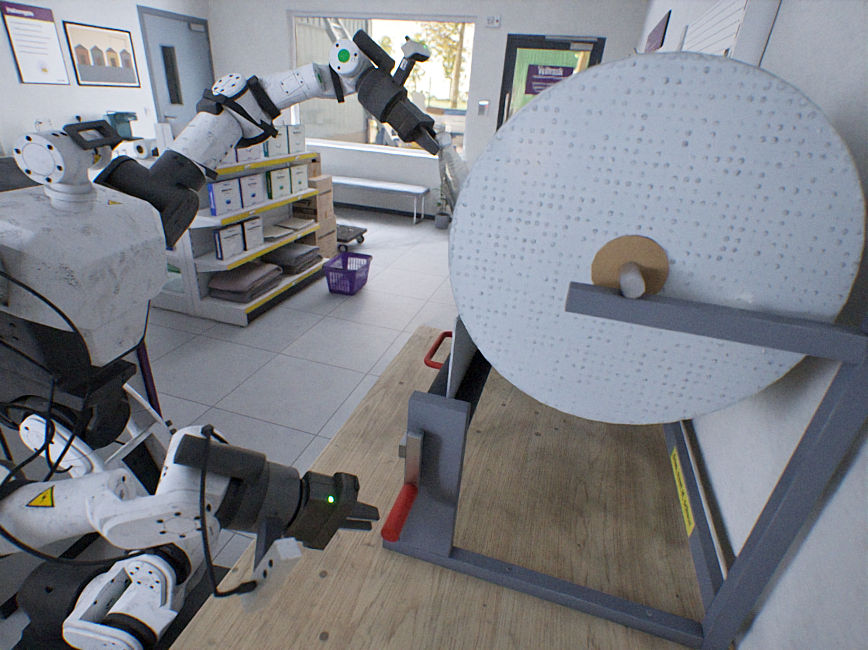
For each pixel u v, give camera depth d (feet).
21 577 4.684
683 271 1.640
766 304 1.604
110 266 2.344
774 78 1.359
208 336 10.032
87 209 2.346
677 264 1.636
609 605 2.186
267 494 1.863
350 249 16.029
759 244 1.536
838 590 1.572
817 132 1.373
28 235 2.038
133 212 2.531
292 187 12.024
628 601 2.210
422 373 4.031
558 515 2.746
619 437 3.430
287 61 19.483
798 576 1.795
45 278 2.098
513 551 2.507
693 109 1.439
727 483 2.551
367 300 12.283
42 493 1.715
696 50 4.812
